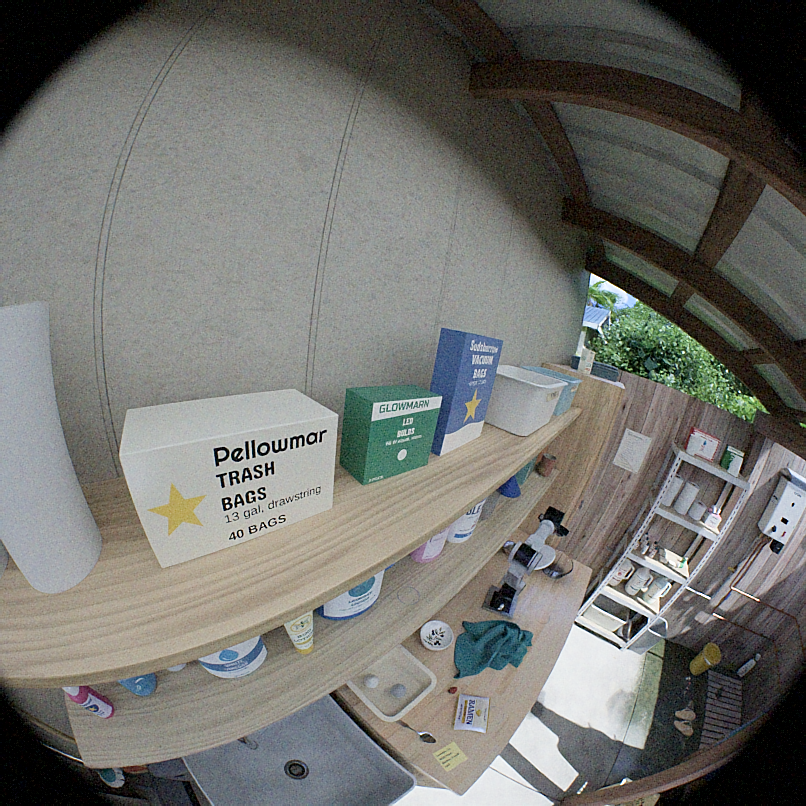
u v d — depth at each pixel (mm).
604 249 1313
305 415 259
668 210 522
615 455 1644
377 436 353
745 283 429
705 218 387
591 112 347
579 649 1346
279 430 230
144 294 222
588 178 708
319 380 447
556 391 712
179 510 177
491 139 502
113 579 135
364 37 191
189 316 273
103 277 177
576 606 914
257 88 176
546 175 770
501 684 611
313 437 260
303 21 121
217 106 162
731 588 782
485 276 681
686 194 374
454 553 692
